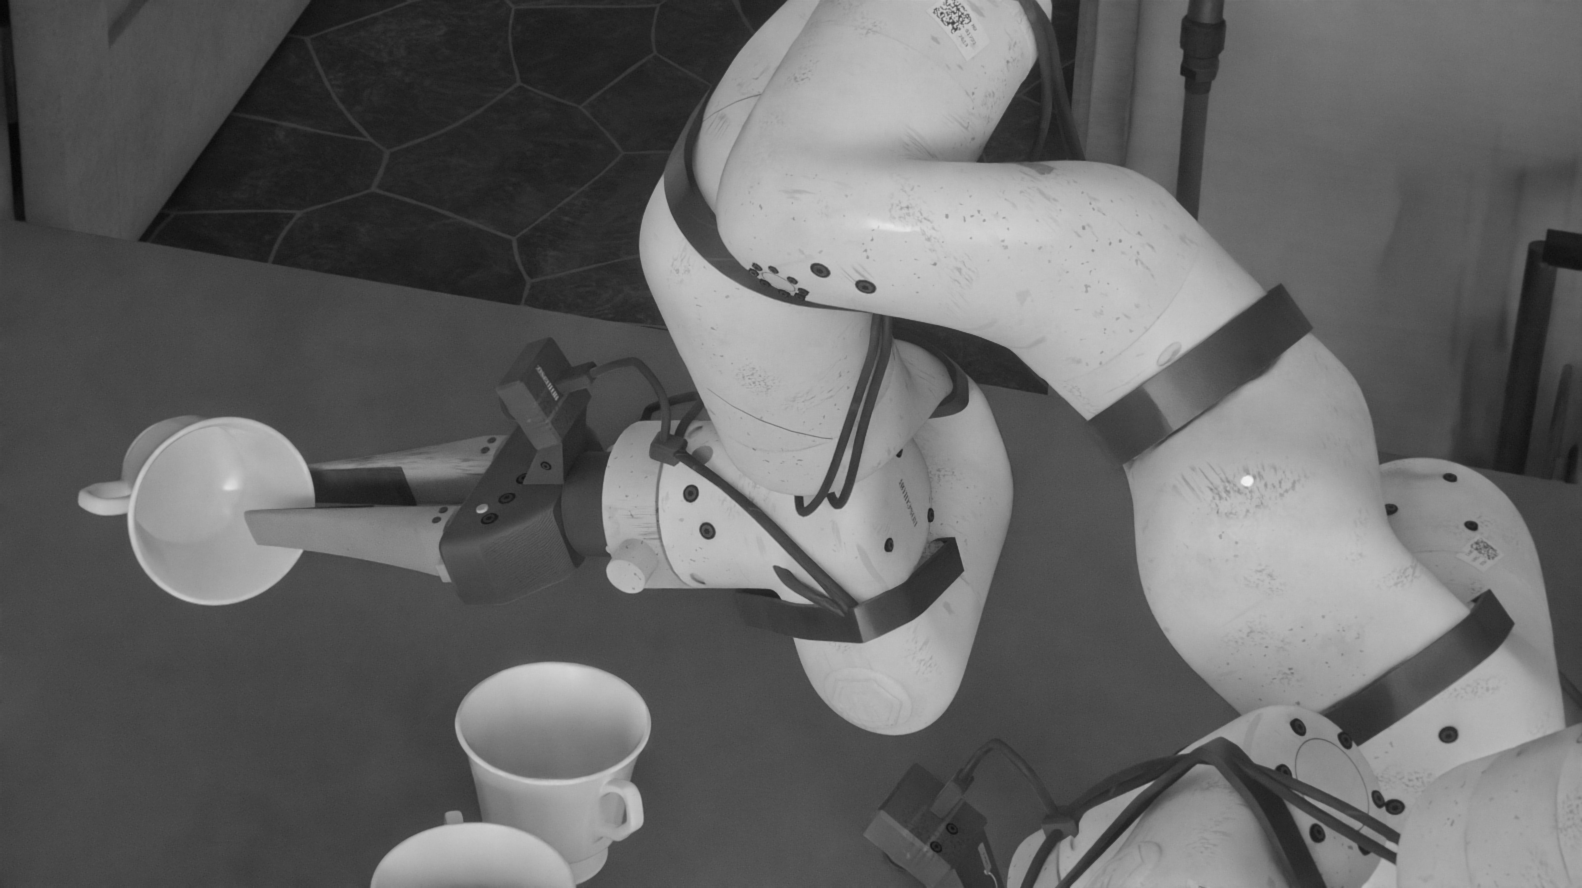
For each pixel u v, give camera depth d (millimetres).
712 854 2083
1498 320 3258
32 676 2176
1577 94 3139
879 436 1854
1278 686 1657
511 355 2425
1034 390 3722
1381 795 1592
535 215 3924
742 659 2207
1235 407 1662
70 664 2185
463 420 2372
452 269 3846
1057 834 1625
